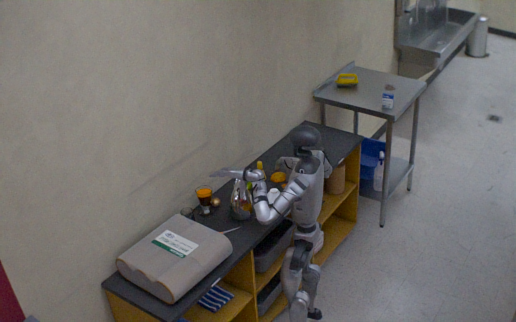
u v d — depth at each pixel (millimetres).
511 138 4940
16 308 2089
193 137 2805
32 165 2005
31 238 2086
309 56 3566
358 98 3656
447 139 4972
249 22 2924
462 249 3697
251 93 3130
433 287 3415
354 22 3994
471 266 3544
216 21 2694
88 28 2050
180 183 2817
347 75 3787
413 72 4963
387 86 3801
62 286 2294
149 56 2382
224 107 2954
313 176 2537
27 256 2087
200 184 2963
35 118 1959
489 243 3722
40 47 1884
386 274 3556
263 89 3221
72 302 2369
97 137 2260
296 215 2660
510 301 3229
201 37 2637
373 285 3480
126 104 2350
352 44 4061
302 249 2735
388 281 3499
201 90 2754
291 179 2551
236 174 2500
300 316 2934
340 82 3799
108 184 2388
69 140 2134
